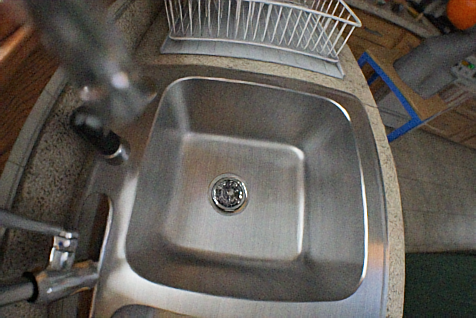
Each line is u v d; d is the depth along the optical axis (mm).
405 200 947
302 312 174
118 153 259
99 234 226
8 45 111
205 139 493
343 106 282
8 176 156
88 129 186
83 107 185
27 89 161
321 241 305
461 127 782
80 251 219
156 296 202
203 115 437
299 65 323
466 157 941
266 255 372
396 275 164
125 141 276
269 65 334
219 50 353
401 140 1138
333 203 295
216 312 188
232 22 396
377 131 258
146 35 414
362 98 289
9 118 146
